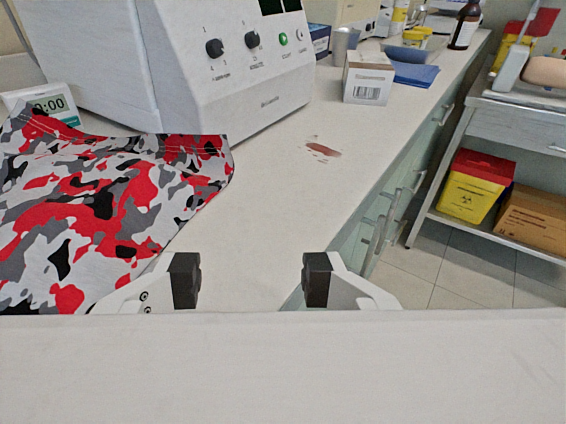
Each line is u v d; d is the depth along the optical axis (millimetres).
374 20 971
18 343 69
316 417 56
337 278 113
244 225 286
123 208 258
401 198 1116
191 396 59
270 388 61
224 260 252
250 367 65
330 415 57
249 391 60
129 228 254
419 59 757
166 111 345
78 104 451
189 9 300
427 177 1787
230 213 299
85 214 232
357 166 377
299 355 68
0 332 71
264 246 266
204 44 315
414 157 941
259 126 417
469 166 1209
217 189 321
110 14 313
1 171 277
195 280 125
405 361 68
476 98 1031
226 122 356
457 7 1047
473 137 1550
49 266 202
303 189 335
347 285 109
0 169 277
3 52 502
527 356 70
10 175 276
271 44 396
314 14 789
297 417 56
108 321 76
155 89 336
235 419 55
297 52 440
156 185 287
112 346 69
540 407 59
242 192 327
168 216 283
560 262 1180
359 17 873
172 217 284
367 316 81
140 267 223
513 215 1211
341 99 563
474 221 1315
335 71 710
